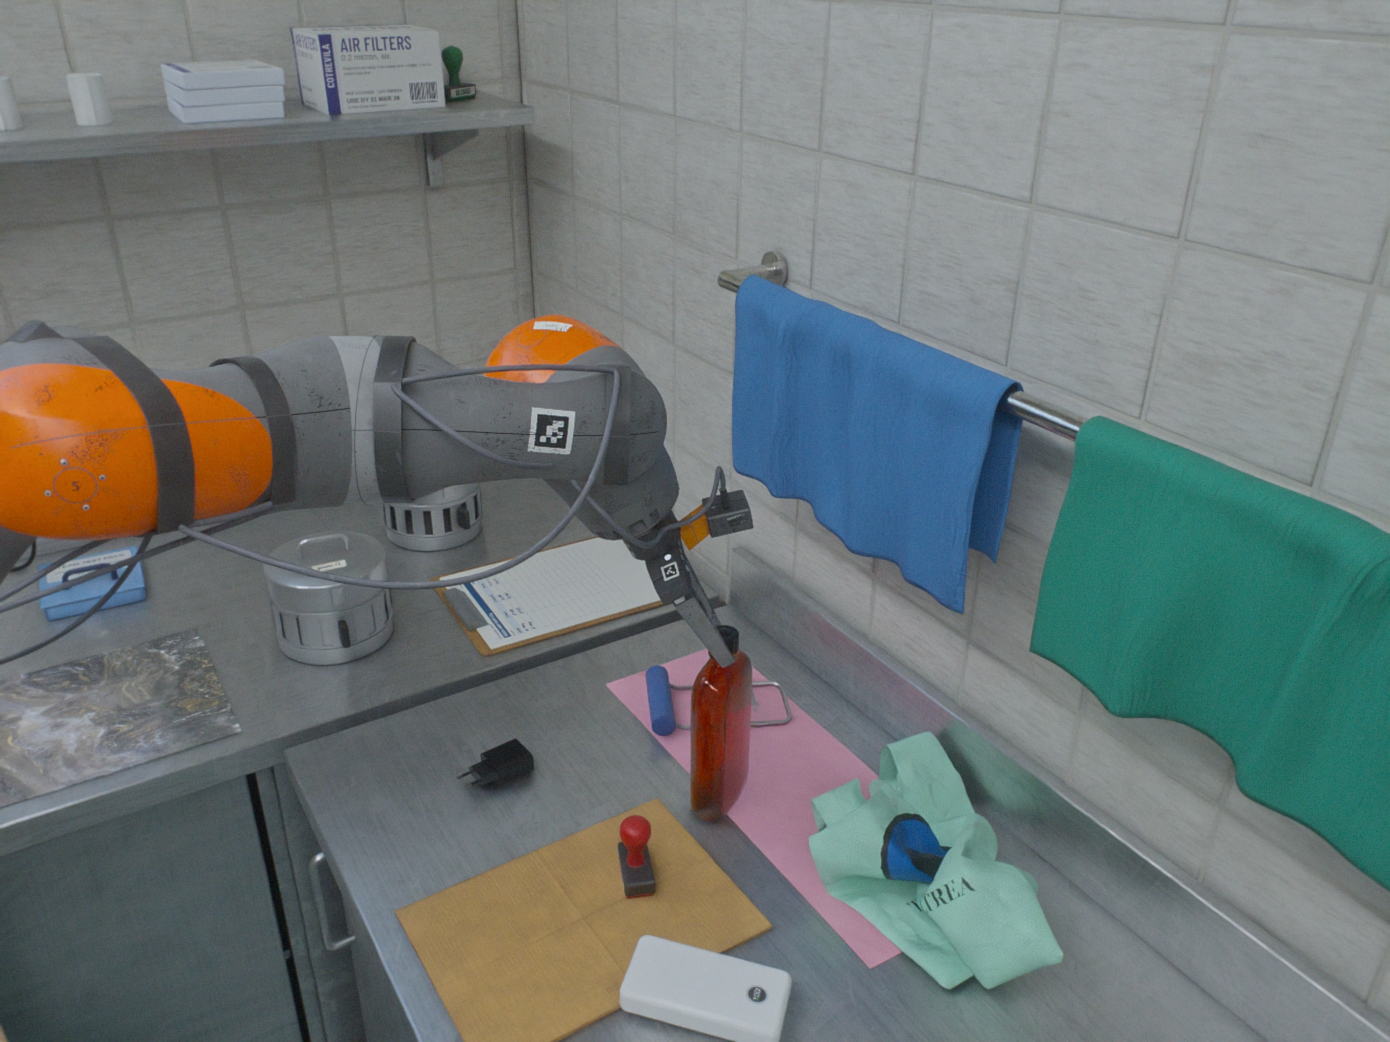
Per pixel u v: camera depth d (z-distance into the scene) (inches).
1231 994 39.30
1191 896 39.75
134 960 54.45
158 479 29.56
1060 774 45.08
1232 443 35.13
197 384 30.80
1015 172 39.84
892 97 44.12
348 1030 63.79
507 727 53.16
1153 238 35.87
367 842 46.43
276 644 59.21
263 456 31.69
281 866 57.63
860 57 45.13
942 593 42.49
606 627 60.86
